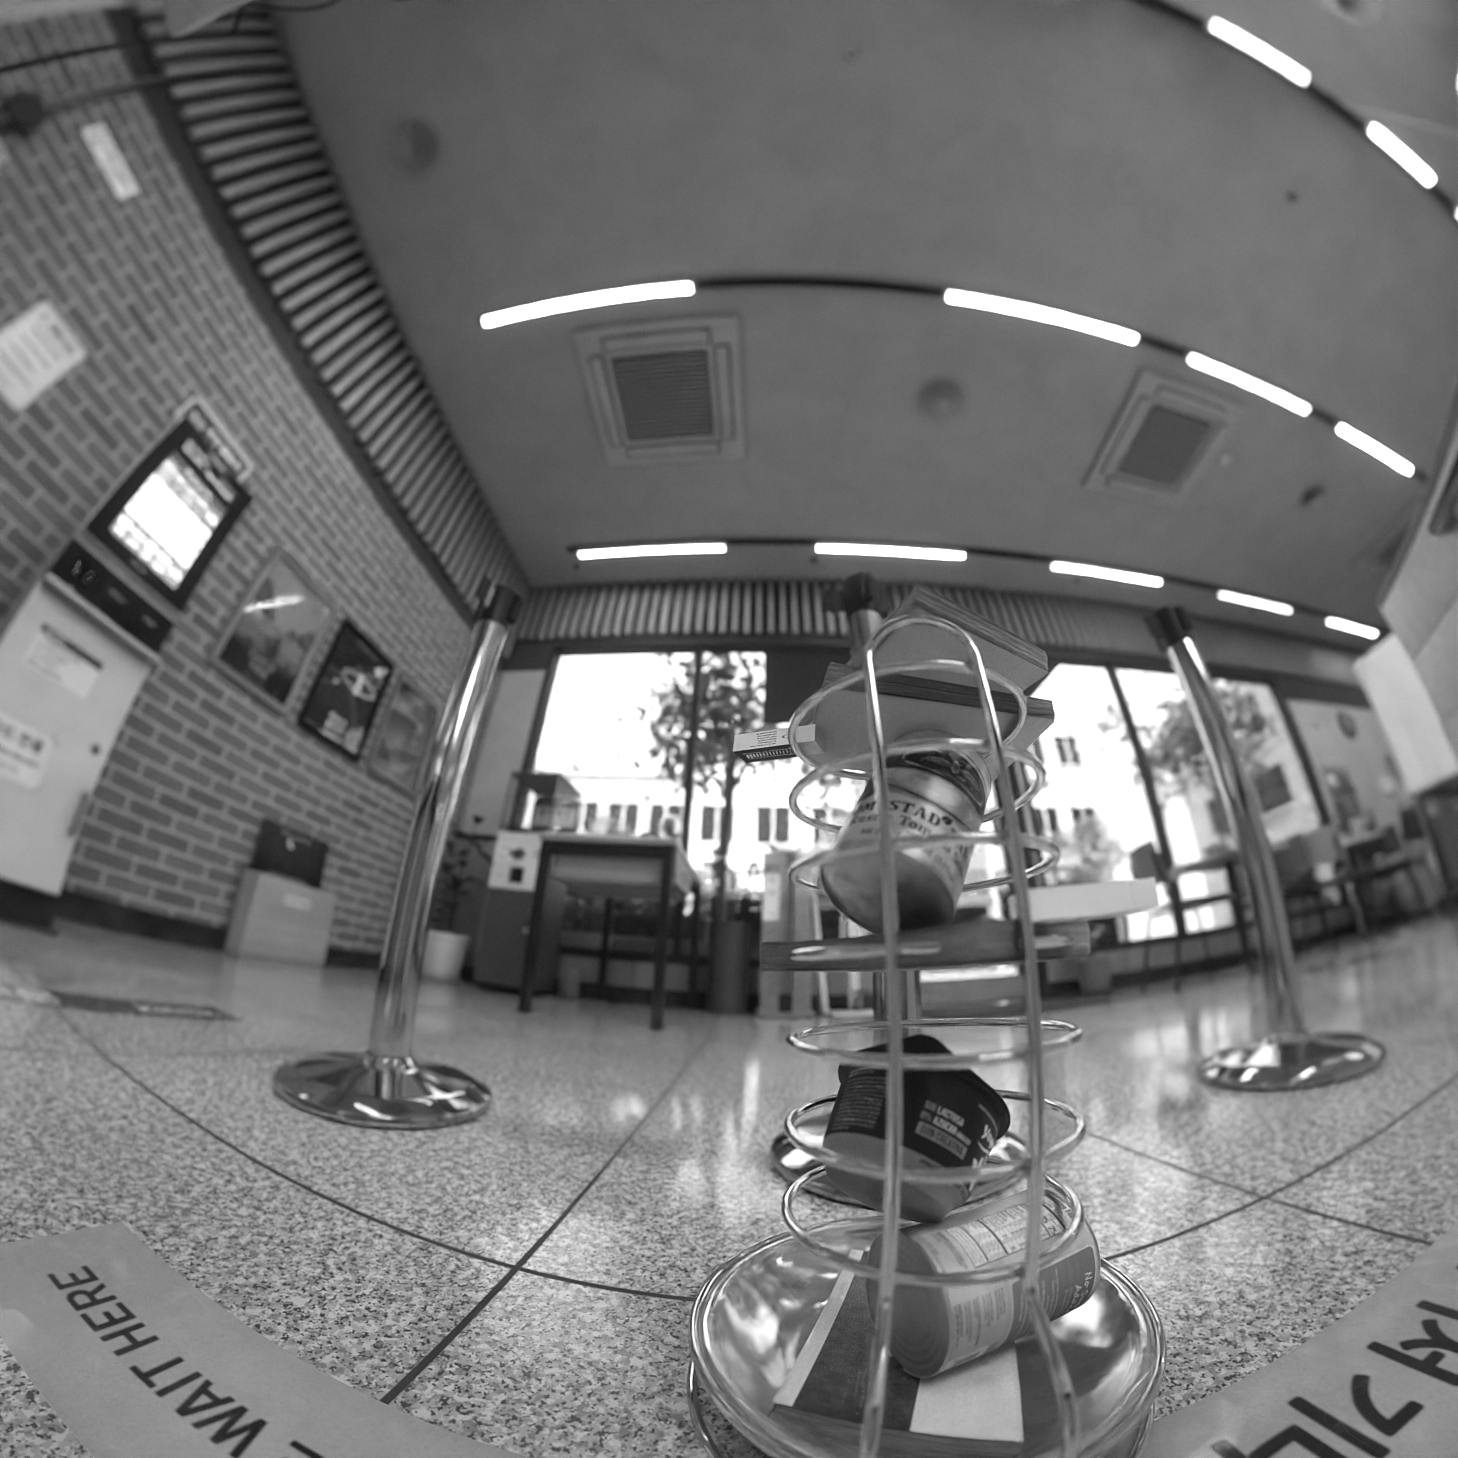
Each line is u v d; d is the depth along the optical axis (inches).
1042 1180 5.11
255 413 49.49
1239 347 59.96
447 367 85.97
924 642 10.62
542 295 73.99
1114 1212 10.16
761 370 91.59
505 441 106.75
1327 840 76.41
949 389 90.07
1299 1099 12.66
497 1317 6.80
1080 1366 4.23
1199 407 75.75
